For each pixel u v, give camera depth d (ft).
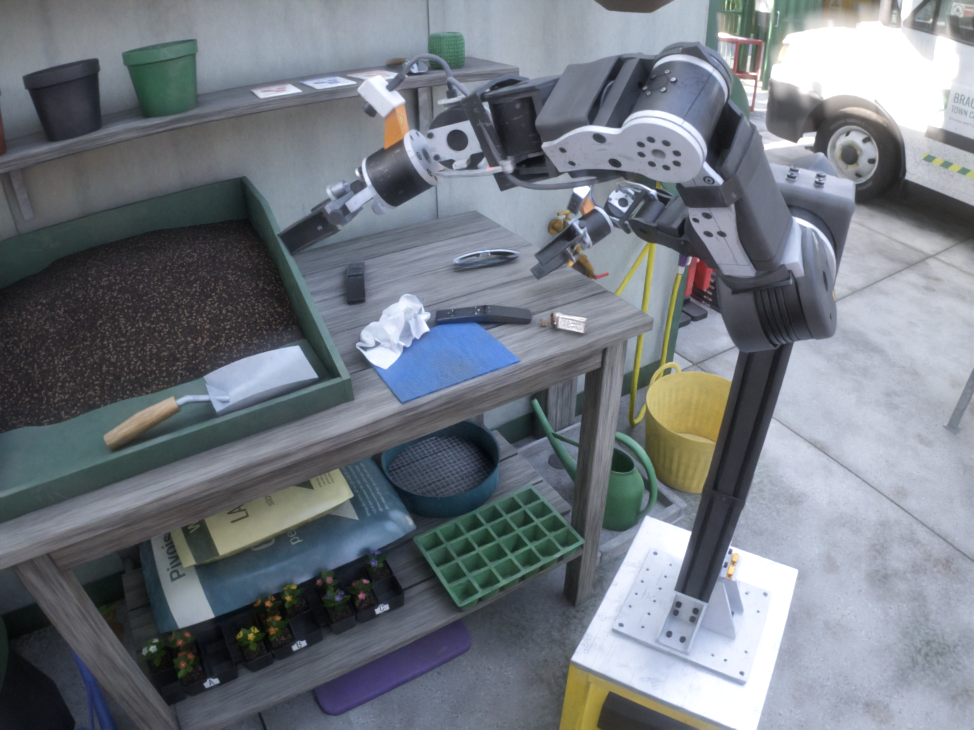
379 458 5.619
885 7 10.558
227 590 4.013
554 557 4.492
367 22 4.038
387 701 4.514
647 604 3.463
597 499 4.523
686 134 1.233
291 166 4.276
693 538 3.023
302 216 4.505
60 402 2.925
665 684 3.073
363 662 3.980
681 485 6.281
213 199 3.958
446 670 4.745
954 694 4.217
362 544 4.451
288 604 4.046
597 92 1.374
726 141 1.485
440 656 4.755
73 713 4.196
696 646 3.219
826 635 4.843
